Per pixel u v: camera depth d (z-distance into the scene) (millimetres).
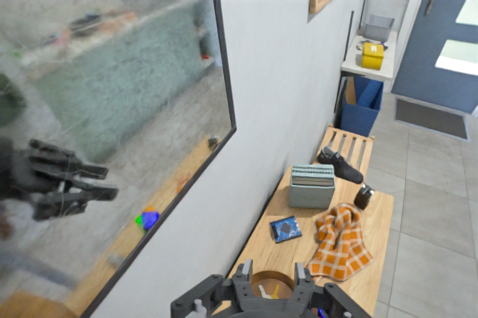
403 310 1087
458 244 1284
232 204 477
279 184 725
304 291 164
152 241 278
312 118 993
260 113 466
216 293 186
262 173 593
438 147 1834
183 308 145
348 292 502
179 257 348
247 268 214
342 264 518
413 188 1586
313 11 543
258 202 639
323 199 621
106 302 231
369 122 1765
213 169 365
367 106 2143
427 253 1269
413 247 1303
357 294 496
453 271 1185
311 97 854
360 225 603
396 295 1139
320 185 599
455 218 1399
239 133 409
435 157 1764
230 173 424
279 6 396
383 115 2155
